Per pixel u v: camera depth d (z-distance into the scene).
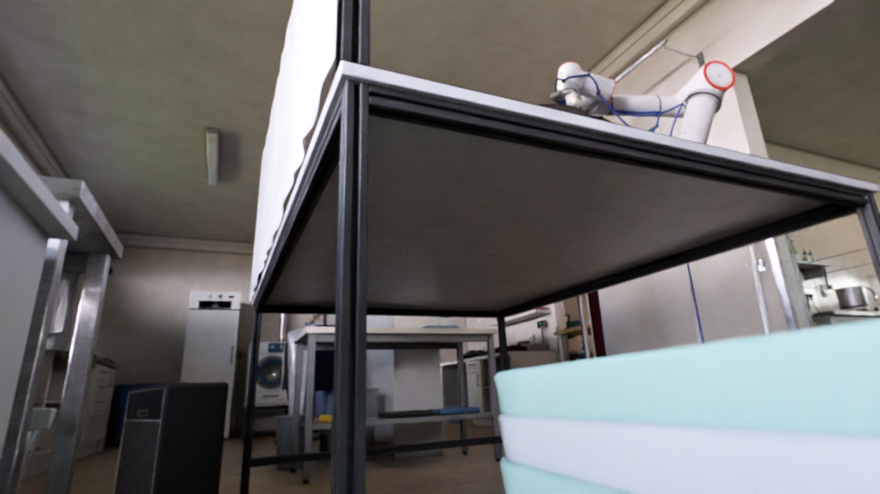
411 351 3.828
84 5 3.074
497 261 1.668
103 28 3.266
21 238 0.717
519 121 0.787
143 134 4.552
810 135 5.175
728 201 1.212
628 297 3.441
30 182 0.652
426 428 3.697
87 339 1.195
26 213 0.726
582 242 1.496
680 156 0.933
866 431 0.180
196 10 3.154
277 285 1.860
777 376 0.211
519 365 6.141
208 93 3.999
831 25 3.564
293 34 1.389
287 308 2.262
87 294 1.222
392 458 3.626
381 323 4.144
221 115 4.312
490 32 3.471
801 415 0.202
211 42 3.439
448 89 0.733
